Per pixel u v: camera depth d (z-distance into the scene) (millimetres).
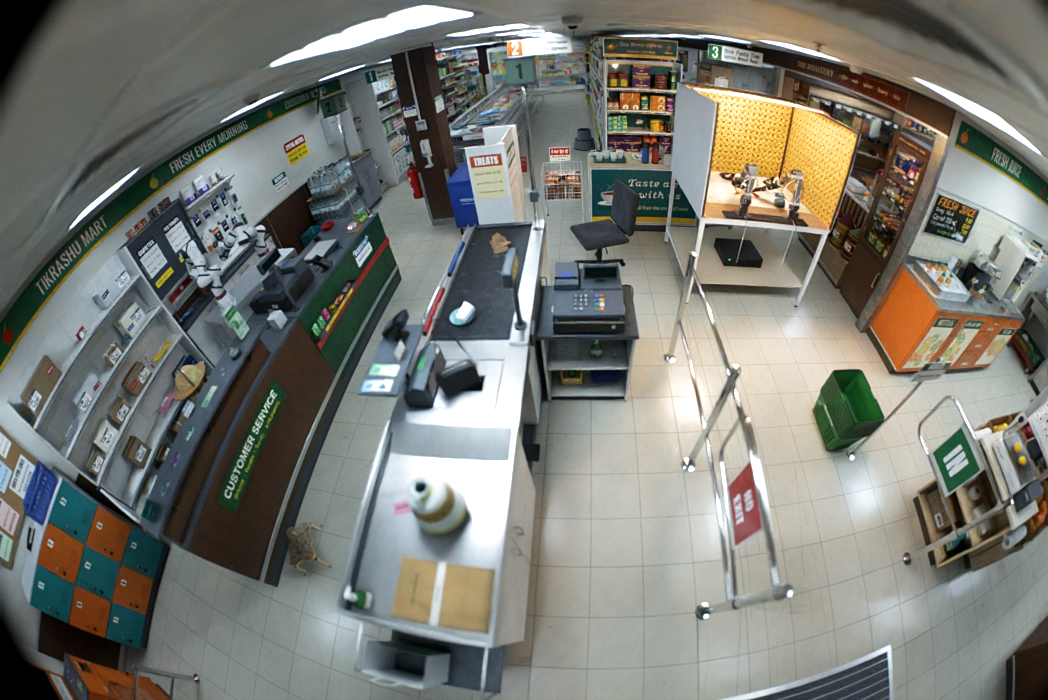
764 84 6386
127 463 1650
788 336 2923
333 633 1553
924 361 2257
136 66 137
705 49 5780
